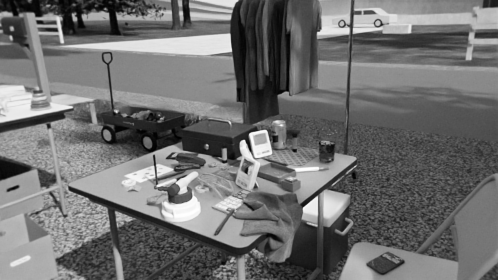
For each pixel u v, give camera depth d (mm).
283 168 1501
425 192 2945
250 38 2894
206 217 1186
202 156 1698
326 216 1953
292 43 2749
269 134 4436
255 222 1137
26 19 4915
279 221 1127
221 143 1588
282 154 1691
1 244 2224
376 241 2335
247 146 1568
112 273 2110
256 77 2987
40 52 5065
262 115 3282
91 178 1499
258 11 2809
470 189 2982
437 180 3146
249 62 2968
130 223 2605
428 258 1430
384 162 3537
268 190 1355
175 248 2311
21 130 4821
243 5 2876
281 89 2871
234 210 1197
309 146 4003
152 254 2262
